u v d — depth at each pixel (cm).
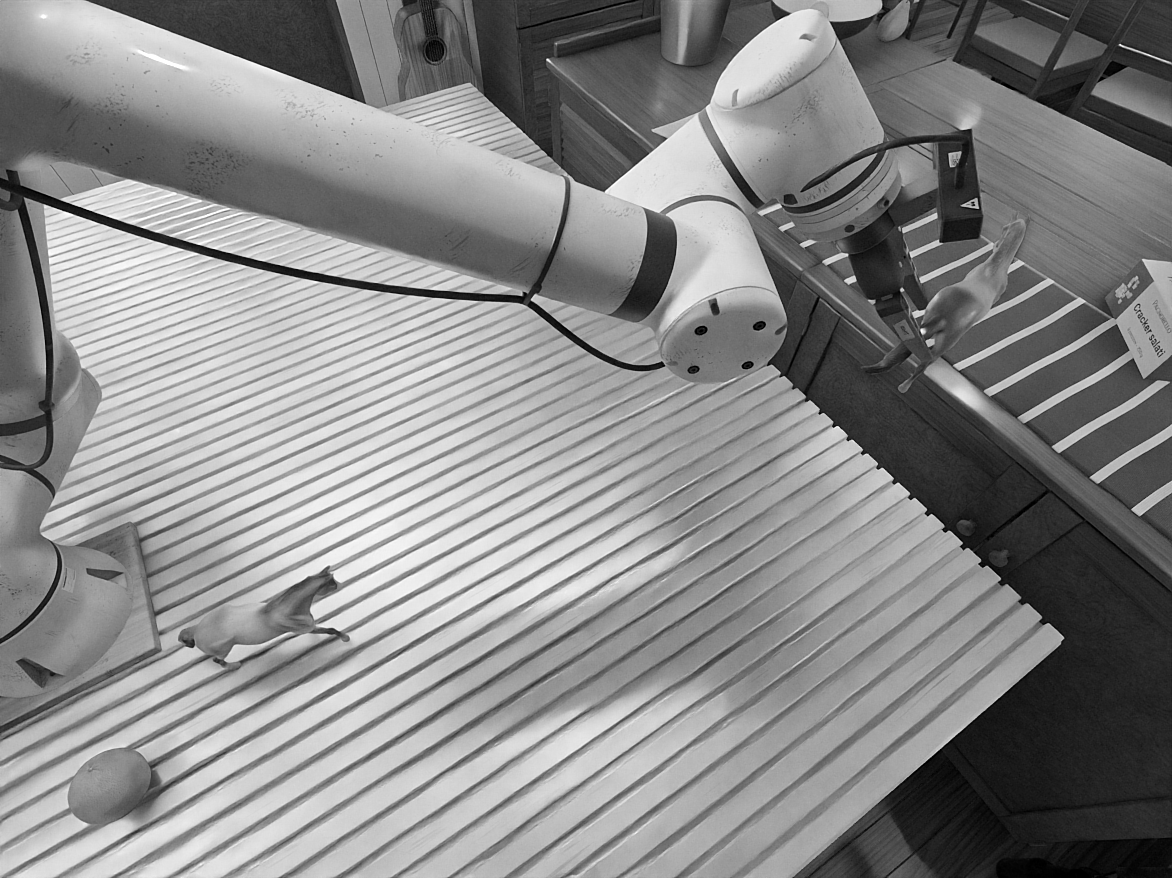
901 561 90.3
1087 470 85.2
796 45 45.2
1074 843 132.9
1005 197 123.4
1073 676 97.3
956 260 111.8
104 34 31.2
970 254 112.7
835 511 93.9
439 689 79.2
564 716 77.2
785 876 67.5
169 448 101.8
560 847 69.3
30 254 52.3
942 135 47.4
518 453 101.0
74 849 69.5
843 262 111.6
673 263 44.2
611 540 91.3
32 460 72.5
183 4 221.6
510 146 155.7
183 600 87.2
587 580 87.7
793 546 91.8
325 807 71.7
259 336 116.9
